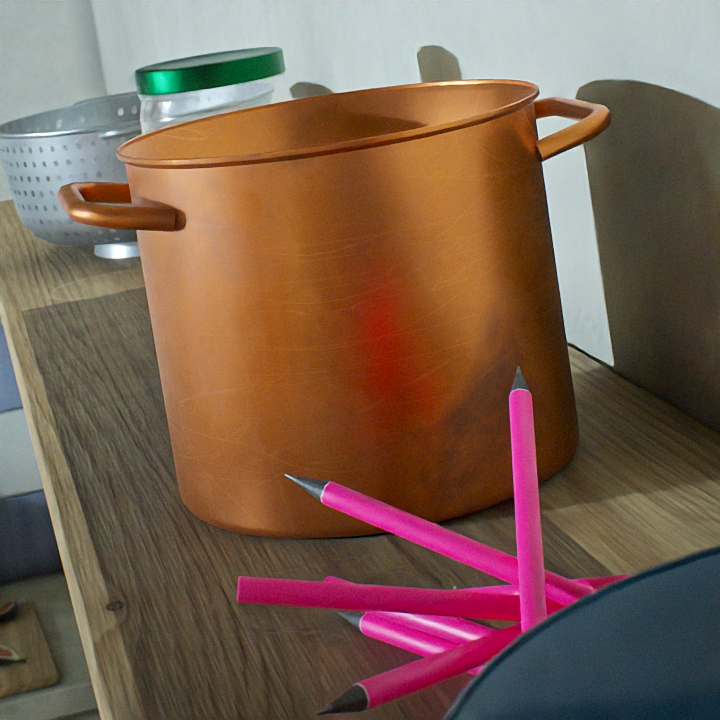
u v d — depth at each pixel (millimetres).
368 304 663
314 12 1377
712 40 688
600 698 346
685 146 730
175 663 587
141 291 1205
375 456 669
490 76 969
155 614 632
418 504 673
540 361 702
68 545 719
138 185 708
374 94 822
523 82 761
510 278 689
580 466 721
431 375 670
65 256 1384
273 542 687
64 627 2944
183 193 681
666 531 638
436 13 1050
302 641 590
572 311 903
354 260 662
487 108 788
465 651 505
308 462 673
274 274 666
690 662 358
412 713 526
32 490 3186
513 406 580
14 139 1307
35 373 1017
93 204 685
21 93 3143
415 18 1097
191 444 709
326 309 664
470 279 676
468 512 680
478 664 507
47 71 3150
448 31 1033
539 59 887
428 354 669
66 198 708
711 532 631
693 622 358
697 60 704
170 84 994
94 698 2713
